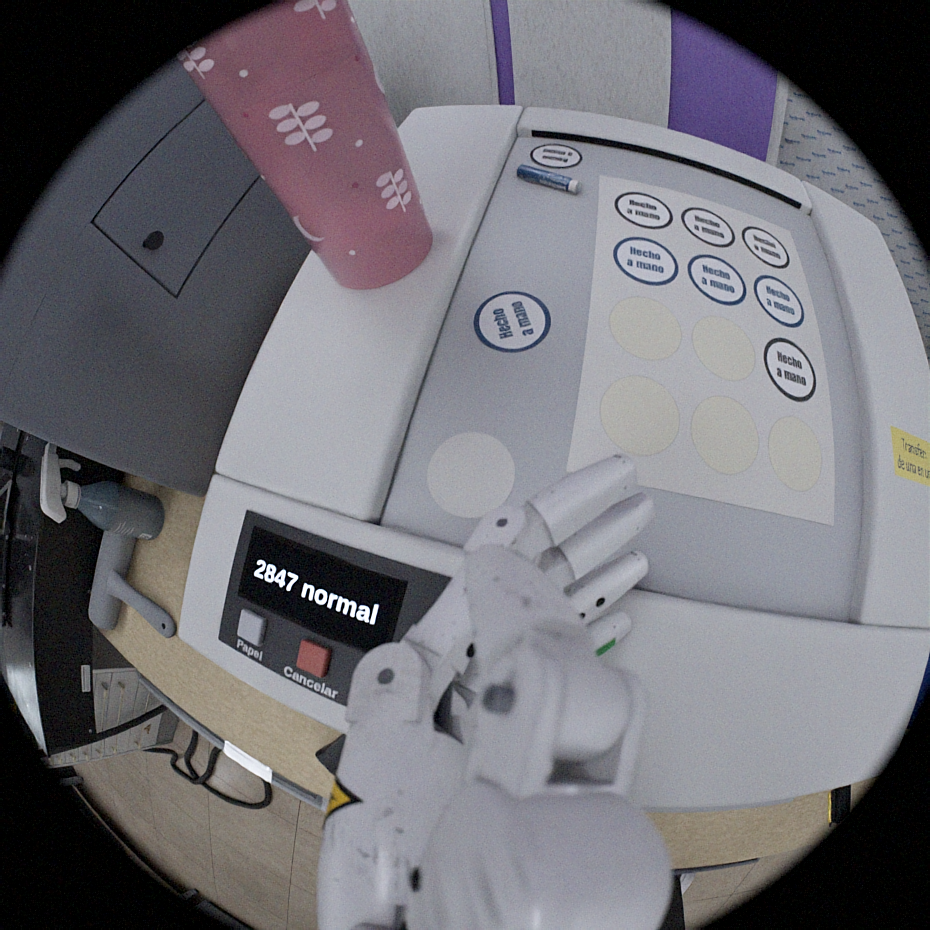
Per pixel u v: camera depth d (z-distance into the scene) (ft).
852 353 0.542
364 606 0.548
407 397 0.630
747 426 0.557
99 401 0.988
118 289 0.923
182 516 1.693
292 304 0.713
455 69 1.883
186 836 3.468
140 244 0.934
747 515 0.531
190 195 1.043
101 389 0.985
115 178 0.677
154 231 0.916
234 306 1.533
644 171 0.720
